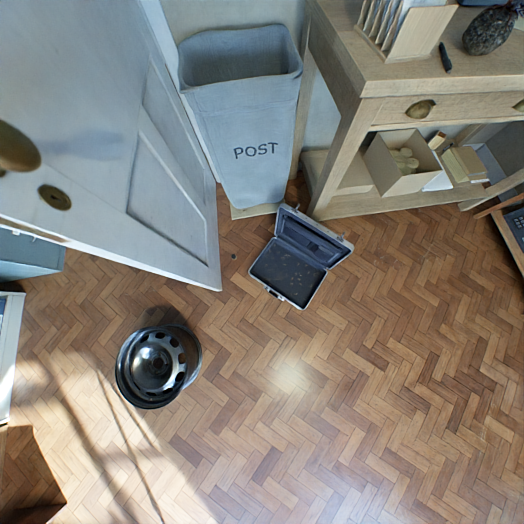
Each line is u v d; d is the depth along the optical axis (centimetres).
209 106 49.4
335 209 102.4
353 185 98.5
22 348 100.5
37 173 20.2
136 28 44.7
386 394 94.5
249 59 58.6
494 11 29.4
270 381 97.2
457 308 106.6
